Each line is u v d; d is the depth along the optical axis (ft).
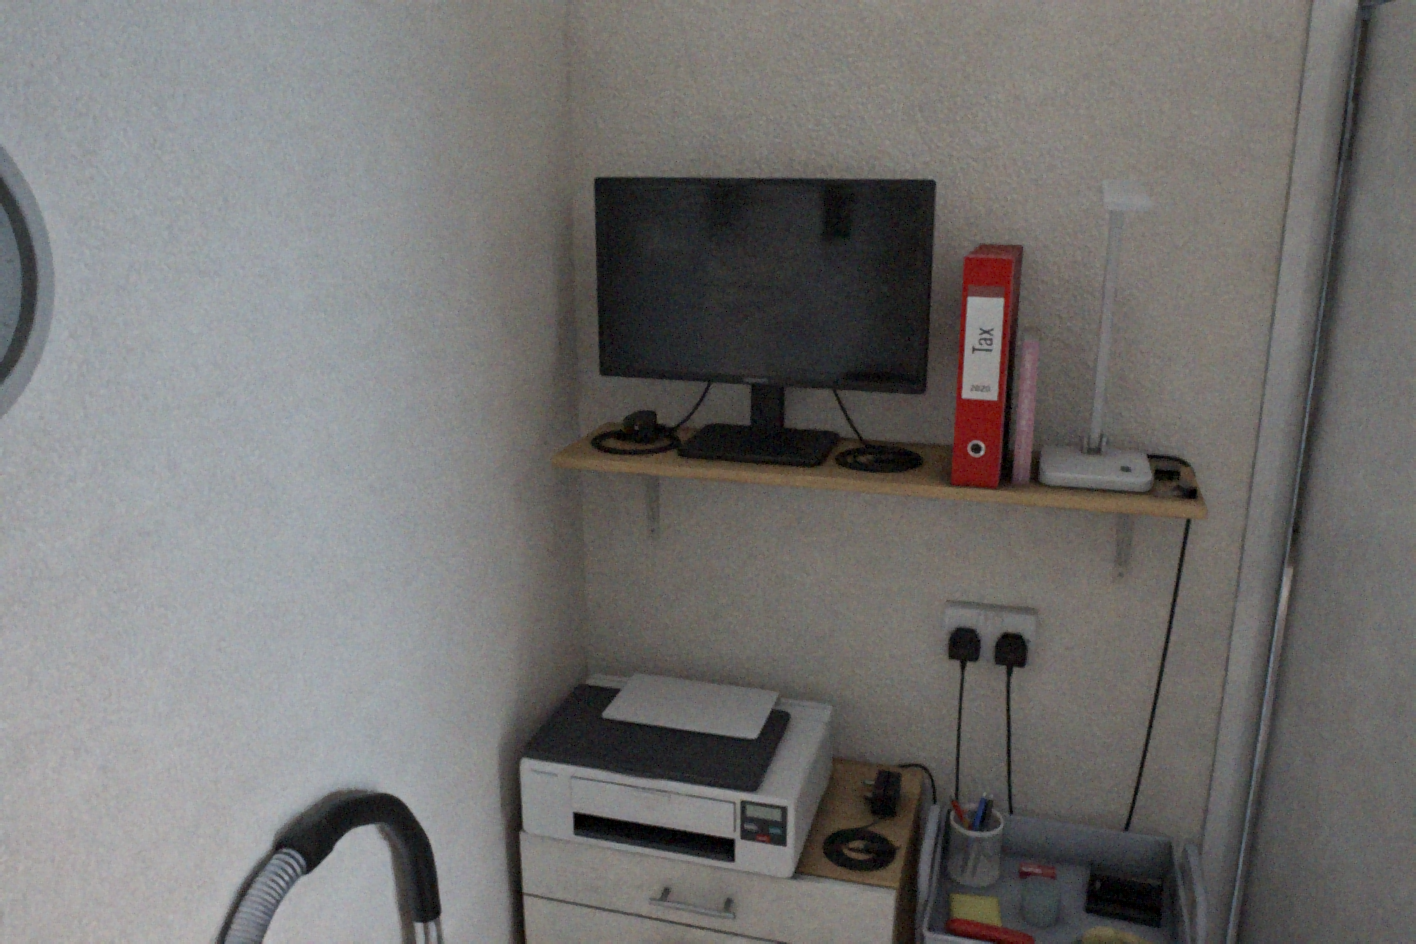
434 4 4.581
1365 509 4.760
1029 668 6.035
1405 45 4.497
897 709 6.310
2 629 2.838
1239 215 5.185
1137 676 5.883
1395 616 4.474
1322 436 5.207
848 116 5.554
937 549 6.005
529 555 5.877
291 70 3.757
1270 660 5.810
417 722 4.892
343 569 4.274
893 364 5.374
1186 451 5.523
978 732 6.212
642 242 5.560
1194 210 5.233
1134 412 5.544
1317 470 5.251
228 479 3.618
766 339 5.515
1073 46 5.194
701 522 6.344
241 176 3.566
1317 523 5.234
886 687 6.294
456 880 5.350
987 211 5.490
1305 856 5.237
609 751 5.526
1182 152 5.183
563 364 6.113
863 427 5.943
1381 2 4.809
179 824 3.510
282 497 3.890
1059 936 5.493
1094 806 6.137
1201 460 5.514
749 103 5.670
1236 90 5.055
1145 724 5.938
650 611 6.582
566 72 5.861
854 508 6.073
